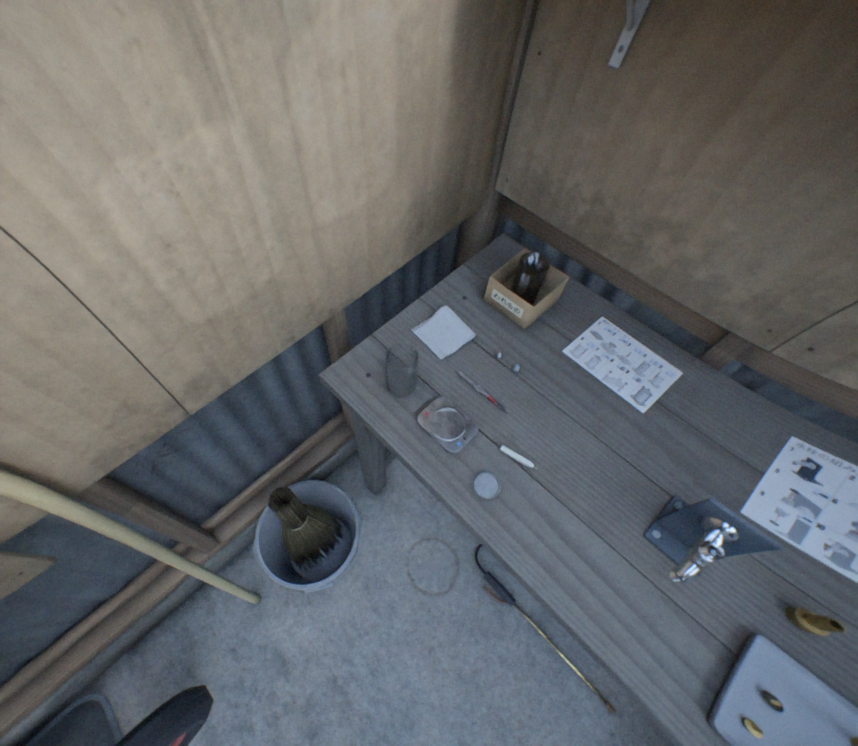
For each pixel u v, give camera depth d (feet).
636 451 2.973
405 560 5.120
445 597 4.937
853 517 2.795
